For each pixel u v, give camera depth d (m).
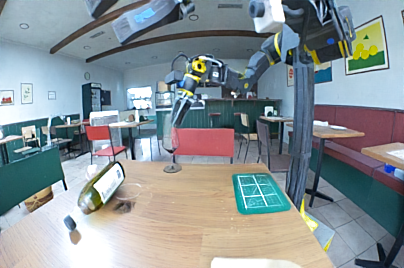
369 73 0.970
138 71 6.684
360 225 0.690
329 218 0.938
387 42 0.601
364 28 0.885
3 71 1.060
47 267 0.085
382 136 0.801
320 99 2.126
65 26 1.931
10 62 1.216
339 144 1.562
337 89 1.644
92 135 1.463
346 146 1.410
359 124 1.178
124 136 4.319
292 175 0.466
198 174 0.444
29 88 1.928
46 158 0.439
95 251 0.150
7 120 1.314
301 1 0.116
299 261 0.137
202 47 4.873
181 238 0.208
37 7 1.011
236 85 0.524
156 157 2.934
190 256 0.175
